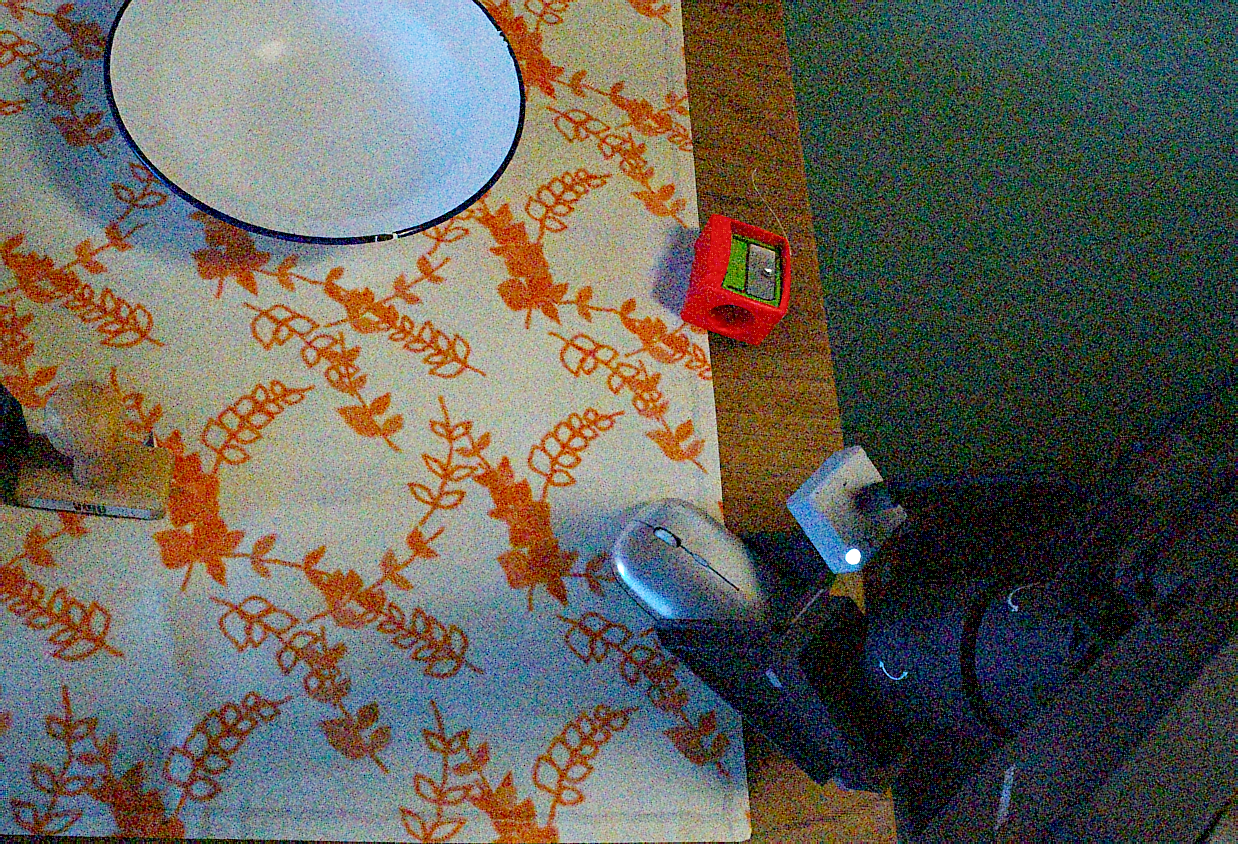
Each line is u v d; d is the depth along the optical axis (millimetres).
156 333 616
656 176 740
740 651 557
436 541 605
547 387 658
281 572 579
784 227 748
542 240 699
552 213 709
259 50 681
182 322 622
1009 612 476
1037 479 458
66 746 522
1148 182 1060
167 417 598
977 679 480
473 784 558
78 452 512
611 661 600
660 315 696
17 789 510
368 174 675
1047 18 895
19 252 616
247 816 528
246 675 554
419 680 573
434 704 570
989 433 1440
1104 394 1373
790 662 510
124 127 590
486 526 614
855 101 962
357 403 626
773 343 708
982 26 900
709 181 749
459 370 649
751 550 622
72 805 513
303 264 654
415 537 603
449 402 639
